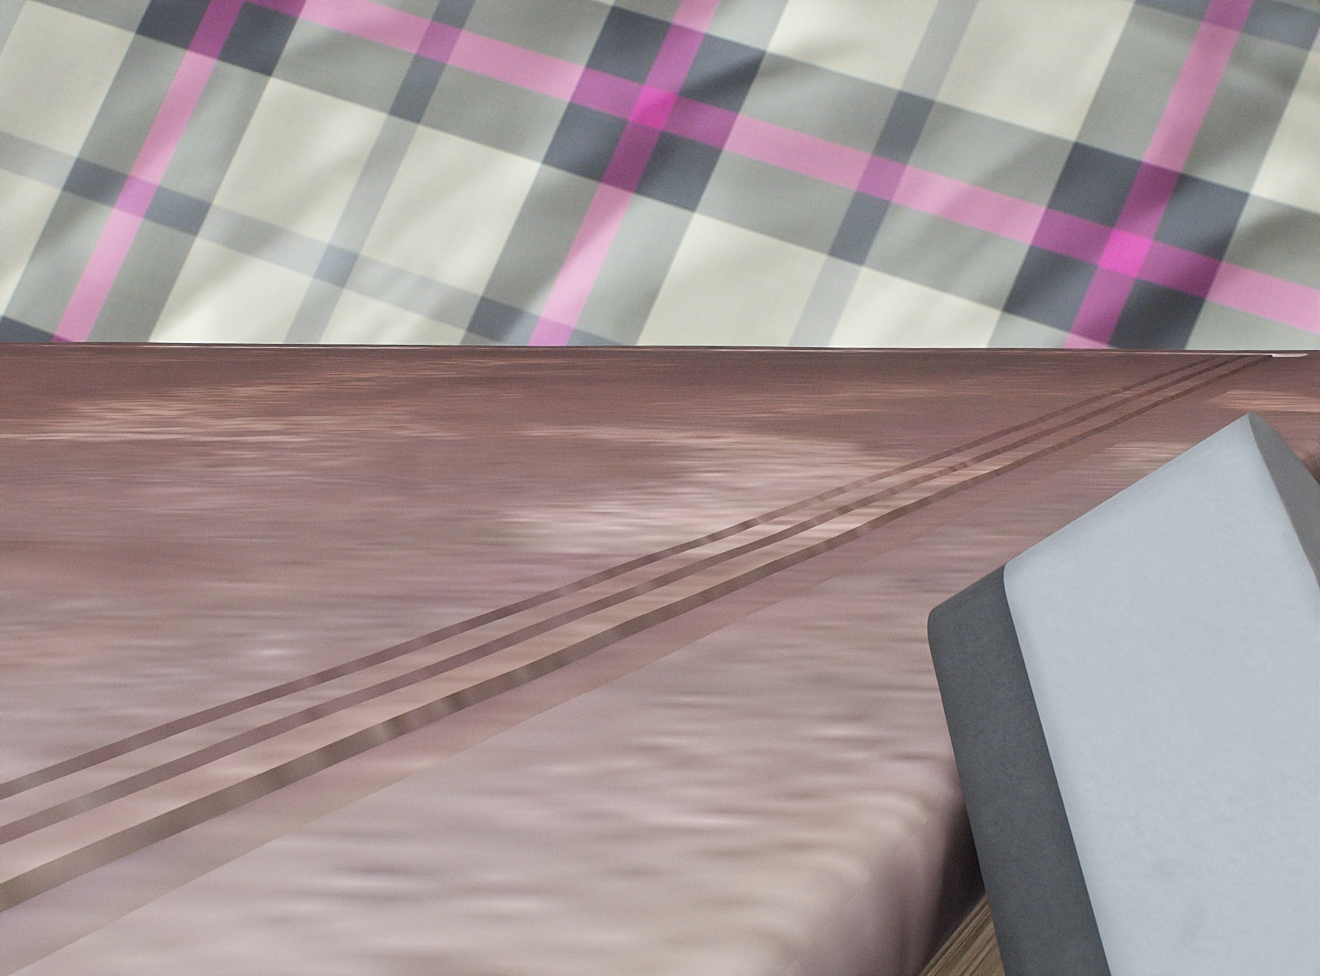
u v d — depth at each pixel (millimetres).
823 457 138
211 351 265
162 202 652
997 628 59
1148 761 53
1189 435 153
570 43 631
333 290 634
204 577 90
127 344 281
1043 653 57
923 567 93
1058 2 599
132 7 667
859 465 134
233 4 659
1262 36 584
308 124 646
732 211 610
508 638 77
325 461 137
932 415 168
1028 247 588
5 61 674
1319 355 251
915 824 54
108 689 68
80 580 89
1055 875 53
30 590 87
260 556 95
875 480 127
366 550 98
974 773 56
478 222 627
